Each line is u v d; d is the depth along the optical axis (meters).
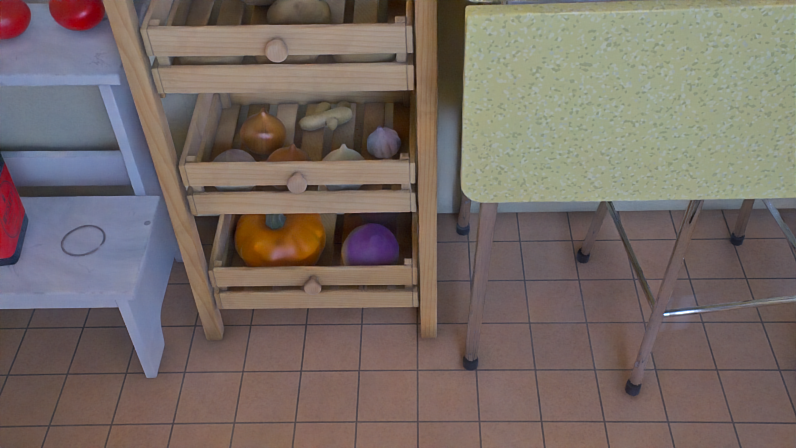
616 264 1.645
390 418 1.426
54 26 1.346
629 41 0.936
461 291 1.610
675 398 1.438
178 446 1.404
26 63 1.280
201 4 1.325
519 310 1.575
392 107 1.569
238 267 1.435
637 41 0.936
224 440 1.409
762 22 0.920
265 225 1.507
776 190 1.075
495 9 0.925
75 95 1.563
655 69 0.959
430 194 1.290
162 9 1.181
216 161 1.335
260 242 1.479
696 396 1.439
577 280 1.620
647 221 1.720
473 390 1.459
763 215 1.722
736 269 1.627
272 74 1.155
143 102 1.179
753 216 1.721
